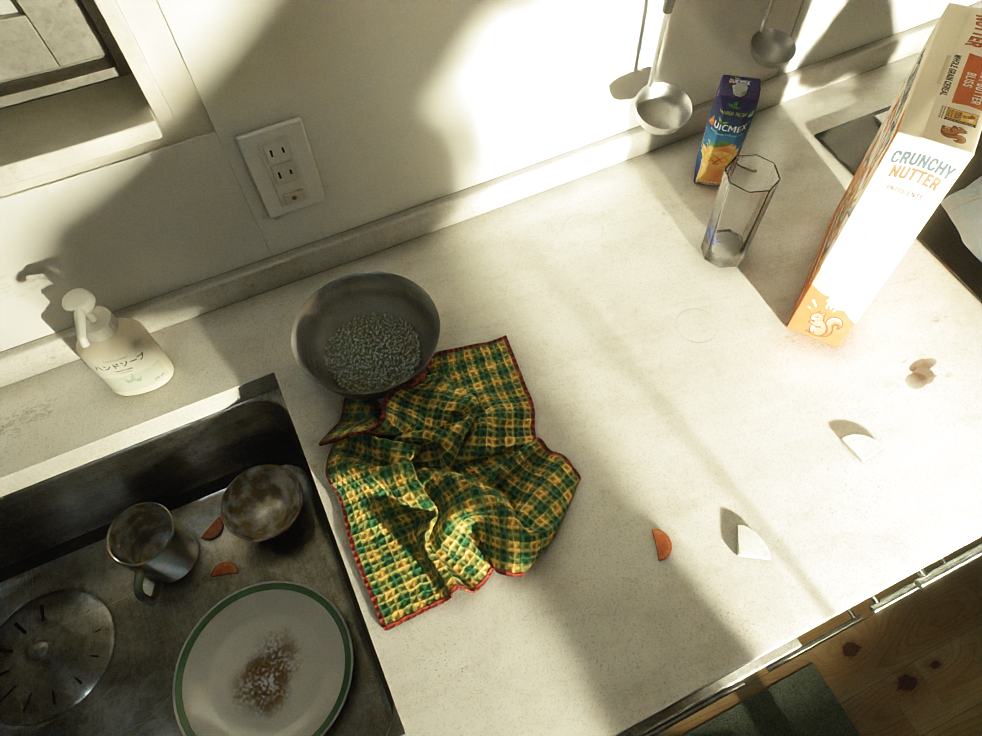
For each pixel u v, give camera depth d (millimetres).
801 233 980
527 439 819
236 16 665
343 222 922
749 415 844
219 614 907
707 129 951
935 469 808
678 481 805
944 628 1537
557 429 839
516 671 709
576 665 711
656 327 908
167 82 689
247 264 908
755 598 741
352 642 904
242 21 671
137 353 813
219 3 650
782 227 986
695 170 1016
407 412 804
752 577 751
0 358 846
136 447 879
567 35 846
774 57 931
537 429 839
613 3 839
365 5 711
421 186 931
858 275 787
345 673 868
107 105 696
